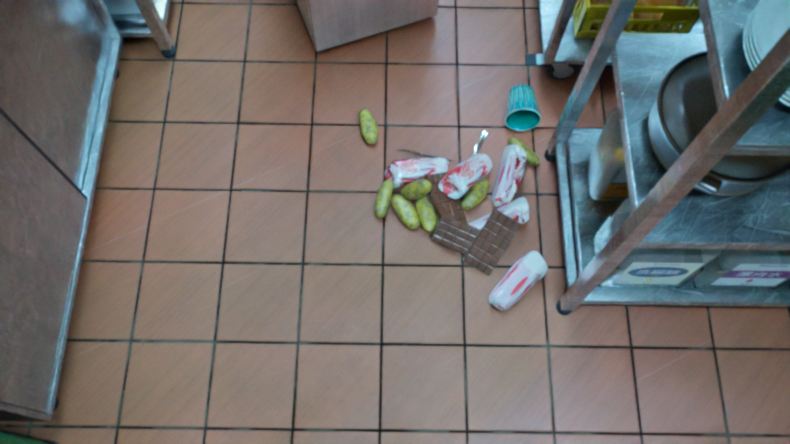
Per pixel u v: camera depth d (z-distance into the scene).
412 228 1.750
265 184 1.810
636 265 1.435
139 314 1.680
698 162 0.938
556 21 1.662
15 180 1.341
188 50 1.963
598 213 1.658
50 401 1.486
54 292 1.503
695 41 1.384
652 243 1.230
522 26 2.004
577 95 1.547
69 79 1.597
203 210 1.781
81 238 1.624
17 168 1.347
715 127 0.880
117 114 1.885
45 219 1.459
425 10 1.938
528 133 1.875
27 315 1.392
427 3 1.913
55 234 1.503
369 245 1.750
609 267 1.356
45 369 1.468
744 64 0.935
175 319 1.675
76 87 1.633
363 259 1.736
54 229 1.499
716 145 0.894
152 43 1.971
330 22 1.835
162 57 1.954
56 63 1.535
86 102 1.688
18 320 1.358
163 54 1.943
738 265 1.427
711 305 1.604
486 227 1.688
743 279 1.515
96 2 1.707
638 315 1.690
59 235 1.522
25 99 1.407
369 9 1.846
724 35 0.953
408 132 1.871
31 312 1.407
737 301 1.581
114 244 1.746
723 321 1.686
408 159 1.791
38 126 1.460
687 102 1.201
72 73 1.612
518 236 1.763
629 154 1.291
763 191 1.264
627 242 1.226
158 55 1.956
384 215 1.762
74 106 1.624
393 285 1.712
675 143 1.191
